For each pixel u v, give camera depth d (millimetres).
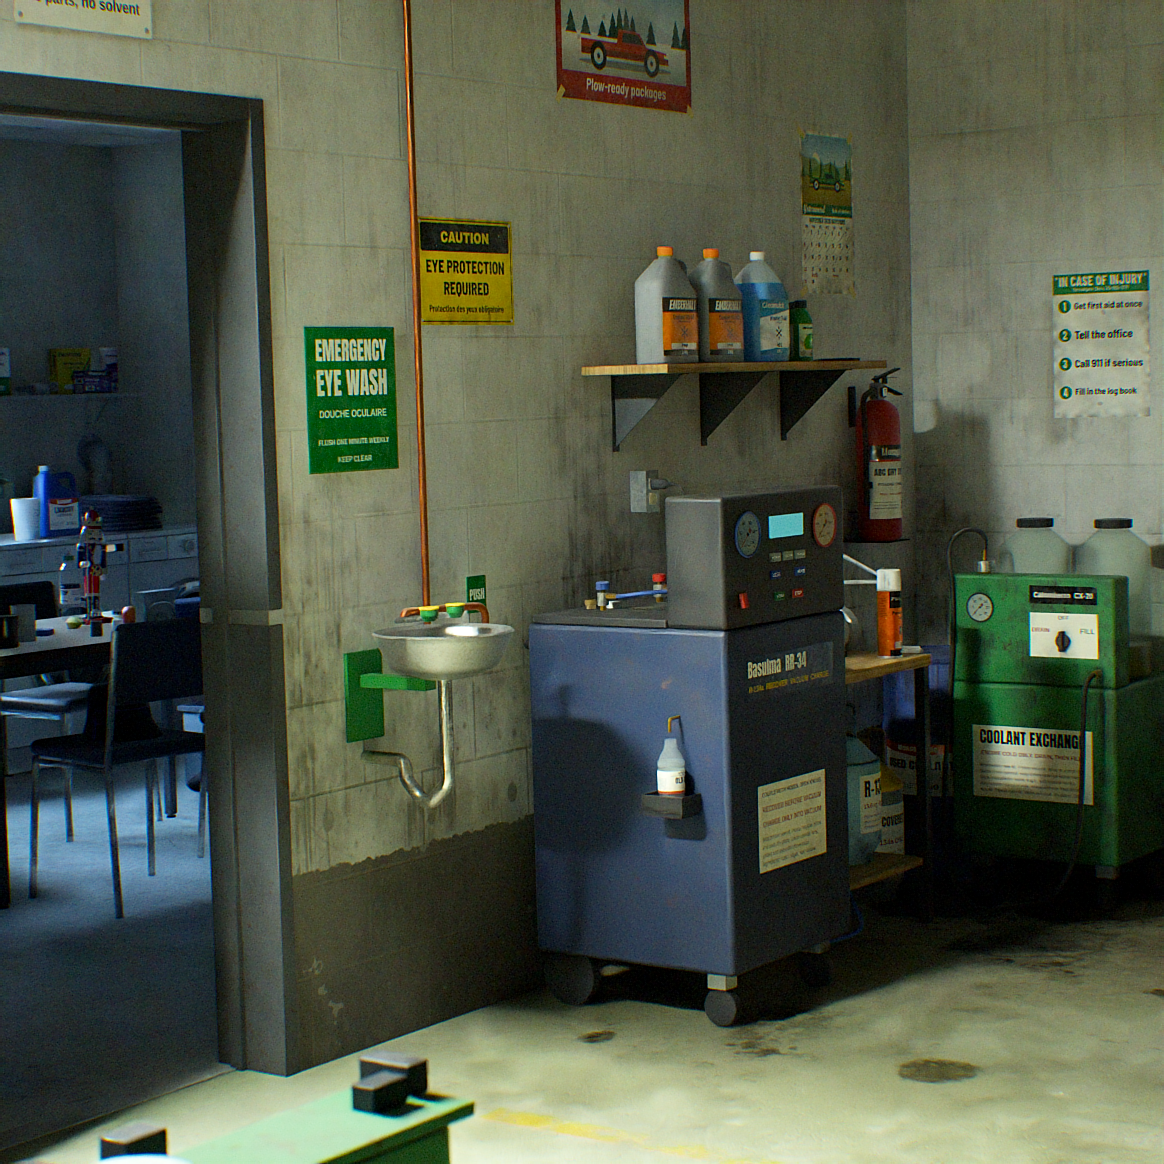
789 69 7001
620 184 6347
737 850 5631
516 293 6005
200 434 5399
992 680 6926
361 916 5593
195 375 5394
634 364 6415
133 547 10288
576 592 6231
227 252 5310
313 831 5457
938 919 6781
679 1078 5305
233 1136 1780
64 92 4823
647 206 6447
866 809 6618
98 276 11075
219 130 5296
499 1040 5656
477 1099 5192
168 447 11058
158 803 8693
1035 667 6845
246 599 5357
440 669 5310
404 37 5604
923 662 6667
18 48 4731
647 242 6451
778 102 6957
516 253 6001
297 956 5423
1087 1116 4950
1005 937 6534
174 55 5064
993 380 7467
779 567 5752
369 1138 1766
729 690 5591
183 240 10905
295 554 5390
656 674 5689
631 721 5740
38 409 10809
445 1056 5533
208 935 6842
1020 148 7356
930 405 7597
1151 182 7126
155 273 11021
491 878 5976
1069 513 7356
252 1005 5443
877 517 7235
